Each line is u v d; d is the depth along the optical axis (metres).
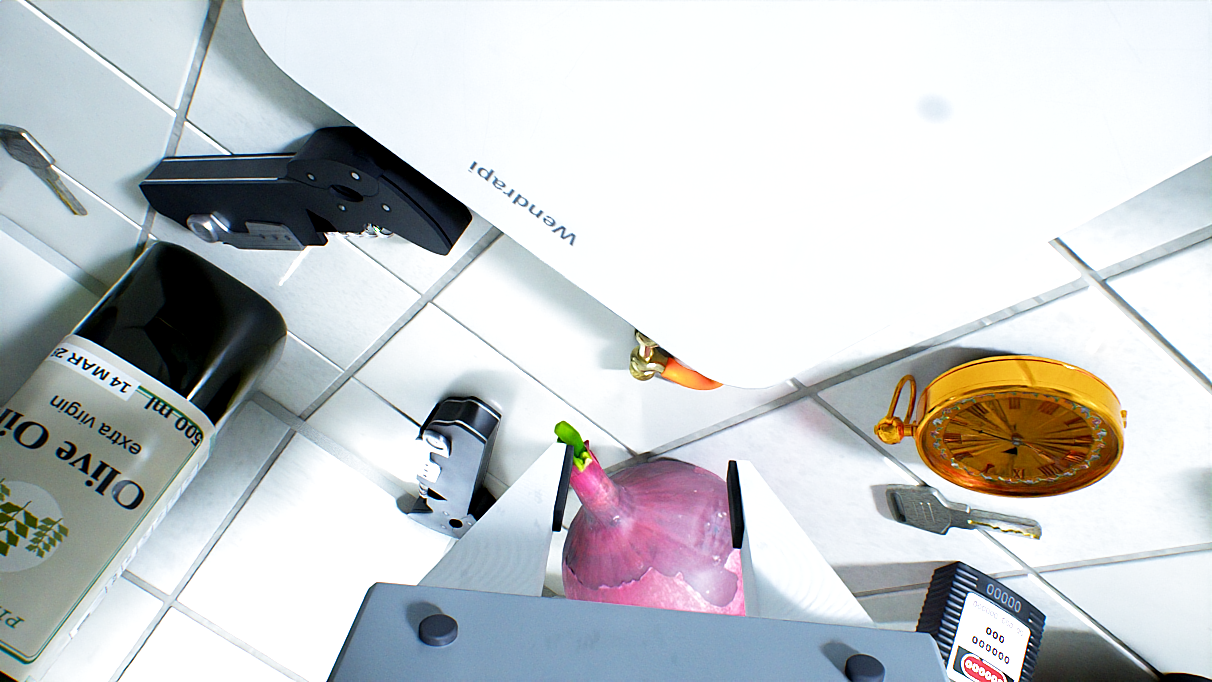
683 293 0.273
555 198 0.264
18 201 0.464
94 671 0.454
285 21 0.256
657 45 0.211
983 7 0.174
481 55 0.235
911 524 0.346
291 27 0.256
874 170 0.212
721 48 0.205
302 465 0.523
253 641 0.489
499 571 0.209
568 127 0.242
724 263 0.256
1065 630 0.362
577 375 0.369
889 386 0.297
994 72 0.183
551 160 0.253
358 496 0.533
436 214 0.308
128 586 0.470
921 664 0.167
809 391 0.318
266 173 0.332
